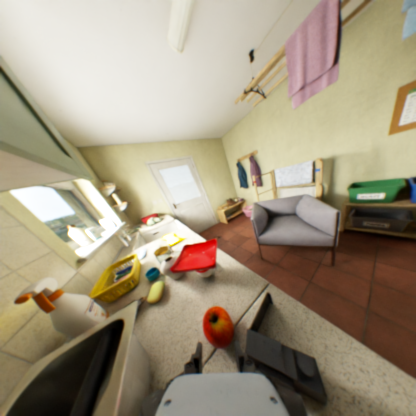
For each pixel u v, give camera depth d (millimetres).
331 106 1238
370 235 1238
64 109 949
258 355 170
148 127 1506
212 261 317
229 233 2230
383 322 653
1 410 143
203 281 394
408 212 1119
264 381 92
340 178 1450
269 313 256
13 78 251
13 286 292
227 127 2231
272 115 1687
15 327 259
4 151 162
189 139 2248
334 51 581
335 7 528
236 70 1073
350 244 1204
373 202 1132
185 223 2449
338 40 573
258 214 1262
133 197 1869
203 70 978
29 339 268
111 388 133
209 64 944
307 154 1589
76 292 427
